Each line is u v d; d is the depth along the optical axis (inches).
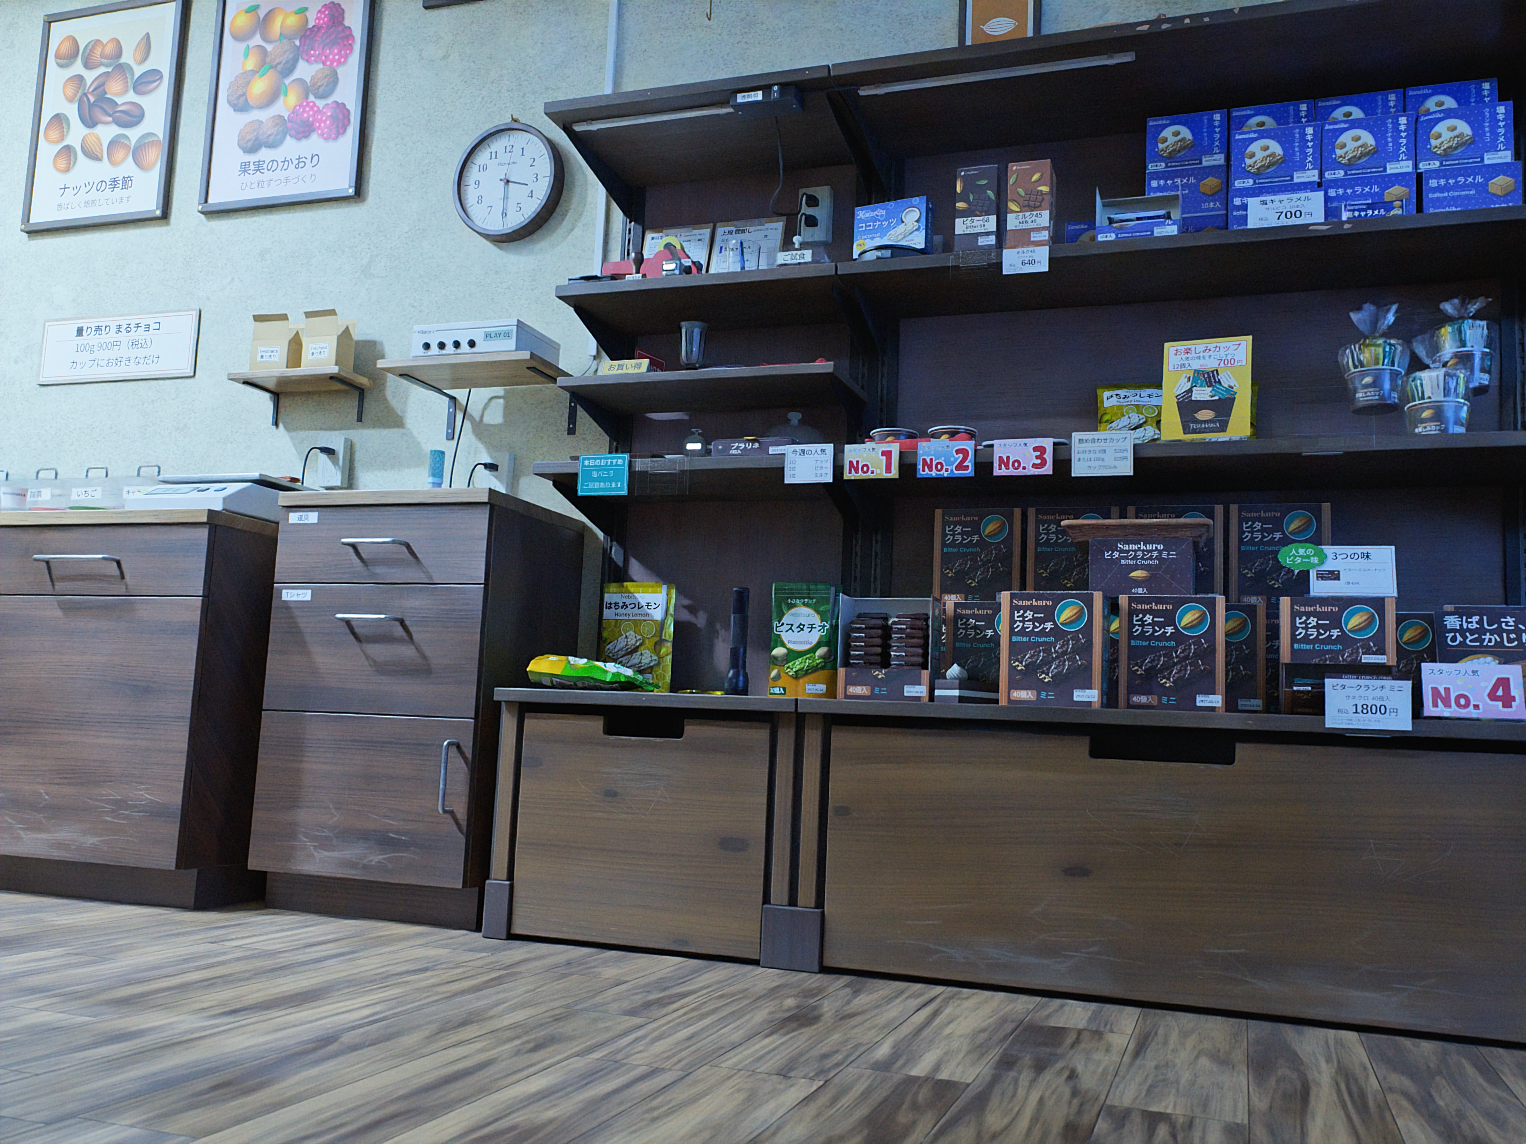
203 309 134.50
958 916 85.45
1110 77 95.14
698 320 110.71
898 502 106.57
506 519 104.15
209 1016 67.98
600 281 105.50
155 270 137.30
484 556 101.47
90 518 109.55
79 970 78.54
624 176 115.68
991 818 85.55
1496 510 92.12
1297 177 90.47
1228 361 87.47
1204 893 80.72
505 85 125.62
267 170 133.28
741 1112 54.75
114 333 137.67
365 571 104.94
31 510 115.56
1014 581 97.78
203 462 131.97
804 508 109.20
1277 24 87.48
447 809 98.84
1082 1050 69.01
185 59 139.63
